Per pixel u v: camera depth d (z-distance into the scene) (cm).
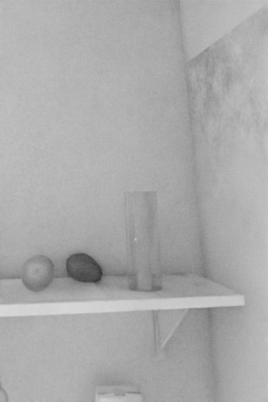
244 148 87.5
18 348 91.6
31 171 104.3
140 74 117.4
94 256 100.0
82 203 103.6
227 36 96.9
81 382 91.3
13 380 89.5
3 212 100.2
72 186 104.6
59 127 109.0
